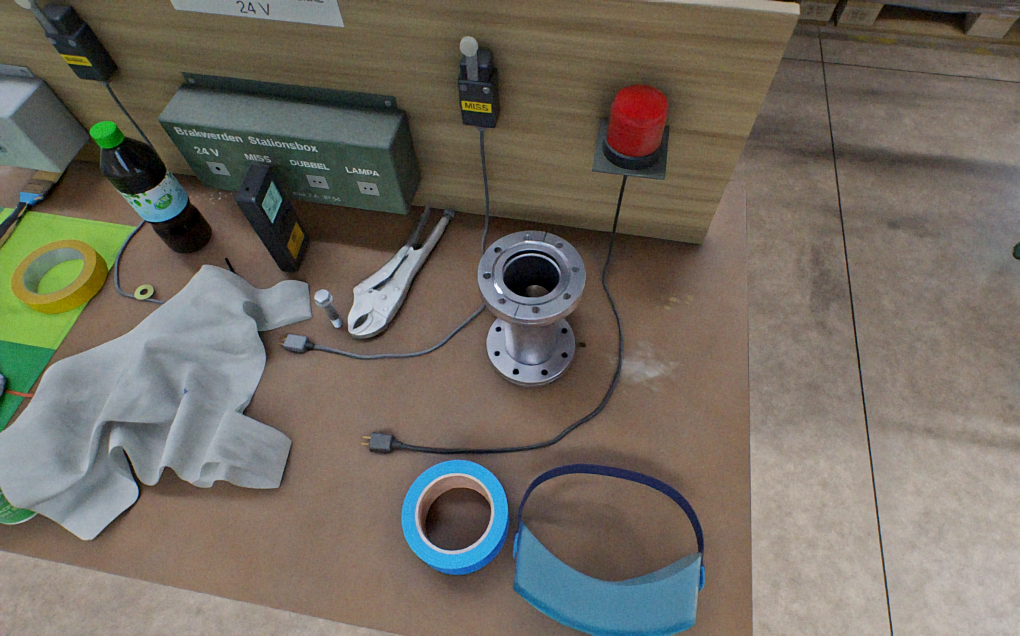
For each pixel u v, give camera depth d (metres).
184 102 0.710
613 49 0.585
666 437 0.676
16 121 0.742
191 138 0.715
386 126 0.685
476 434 0.680
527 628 0.577
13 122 0.739
